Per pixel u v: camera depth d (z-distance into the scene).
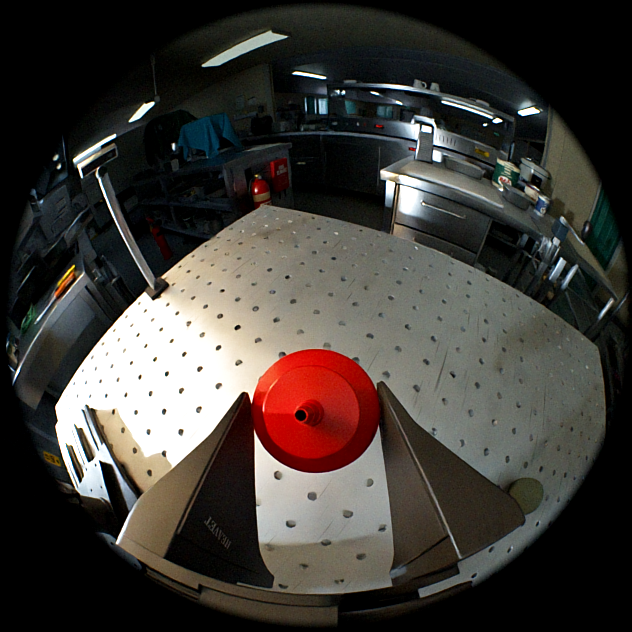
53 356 0.359
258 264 0.503
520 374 0.288
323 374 0.082
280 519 0.194
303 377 0.082
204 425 0.276
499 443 0.222
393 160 1.953
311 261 0.499
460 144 1.417
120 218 0.307
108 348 0.362
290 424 0.076
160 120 1.100
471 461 0.217
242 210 1.413
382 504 0.202
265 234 0.591
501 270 1.722
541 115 1.011
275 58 1.600
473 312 0.387
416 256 0.504
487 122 4.770
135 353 0.355
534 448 0.194
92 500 0.098
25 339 0.251
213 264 0.525
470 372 0.308
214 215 1.815
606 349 0.707
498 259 1.840
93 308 0.497
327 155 2.272
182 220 2.127
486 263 1.785
